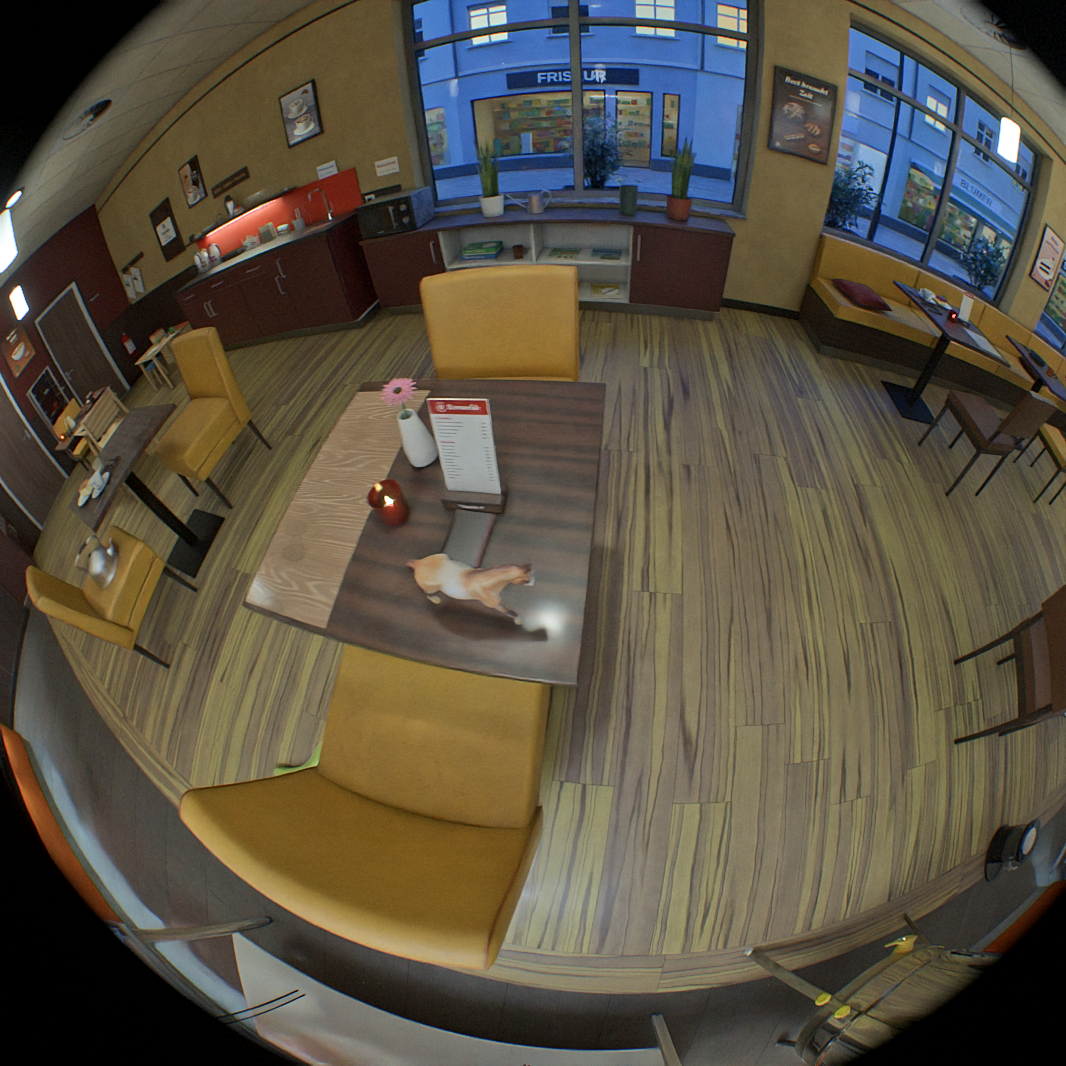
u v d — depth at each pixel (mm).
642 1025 339
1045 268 1180
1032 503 1482
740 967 479
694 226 2002
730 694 1143
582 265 2655
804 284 2425
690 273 2253
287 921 503
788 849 767
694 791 953
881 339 2093
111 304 2291
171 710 960
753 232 2213
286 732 1029
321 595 619
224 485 1790
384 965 482
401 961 512
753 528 1539
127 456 937
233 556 1494
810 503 1602
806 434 1872
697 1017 333
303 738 1026
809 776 920
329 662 1222
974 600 1190
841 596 1318
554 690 1189
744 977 440
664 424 1923
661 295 2420
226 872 557
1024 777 527
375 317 2867
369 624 591
